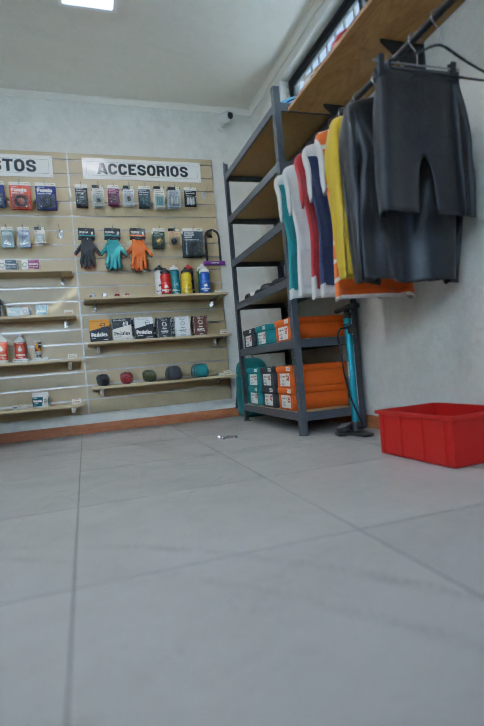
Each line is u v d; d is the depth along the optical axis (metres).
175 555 1.044
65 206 3.458
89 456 2.459
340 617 0.740
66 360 3.205
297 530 1.134
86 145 3.527
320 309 3.063
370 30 1.906
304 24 2.924
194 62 3.230
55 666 0.676
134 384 3.306
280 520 1.215
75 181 3.482
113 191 3.458
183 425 3.476
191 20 2.839
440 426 1.613
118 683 0.627
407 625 0.703
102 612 0.819
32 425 3.381
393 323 2.361
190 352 3.712
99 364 3.508
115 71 3.254
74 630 0.768
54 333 3.419
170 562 1.008
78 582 0.948
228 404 3.815
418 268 1.759
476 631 0.674
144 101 3.631
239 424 3.255
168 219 3.681
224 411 3.792
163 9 2.734
